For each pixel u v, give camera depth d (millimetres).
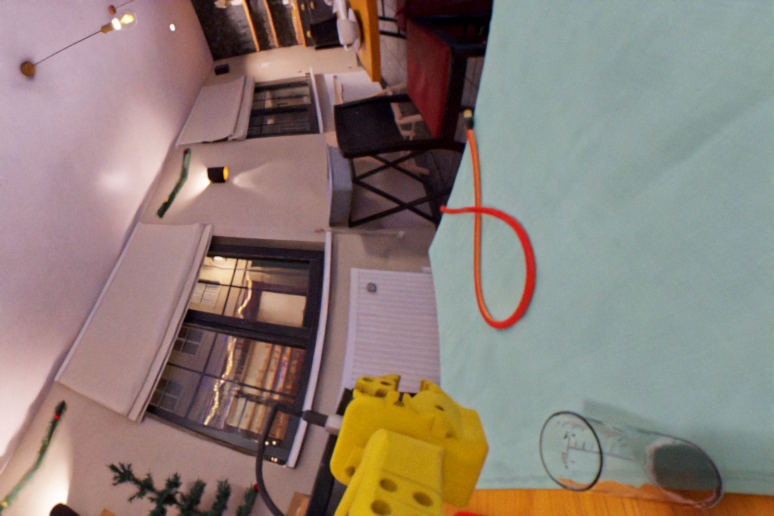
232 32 3954
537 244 87
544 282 77
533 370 73
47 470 1565
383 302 1108
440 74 501
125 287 2261
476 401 127
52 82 1914
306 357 1322
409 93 787
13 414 1768
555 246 70
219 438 1299
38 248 1902
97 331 2112
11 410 1756
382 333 1029
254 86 3225
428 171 1318
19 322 1805
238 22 3772
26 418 1849
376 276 1209
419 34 566
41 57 1828
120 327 2030
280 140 2462
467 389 147
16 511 1422
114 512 1216
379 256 1331
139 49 2720
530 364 77
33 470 1531
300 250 1757
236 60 4129
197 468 1205
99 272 2365
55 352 2041
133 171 2669
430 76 566
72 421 1749
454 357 188
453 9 520
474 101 676
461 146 562
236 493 1020
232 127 2791
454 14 491
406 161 1412
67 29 1984
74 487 1415
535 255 88
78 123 2121
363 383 97
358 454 68
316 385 1158
